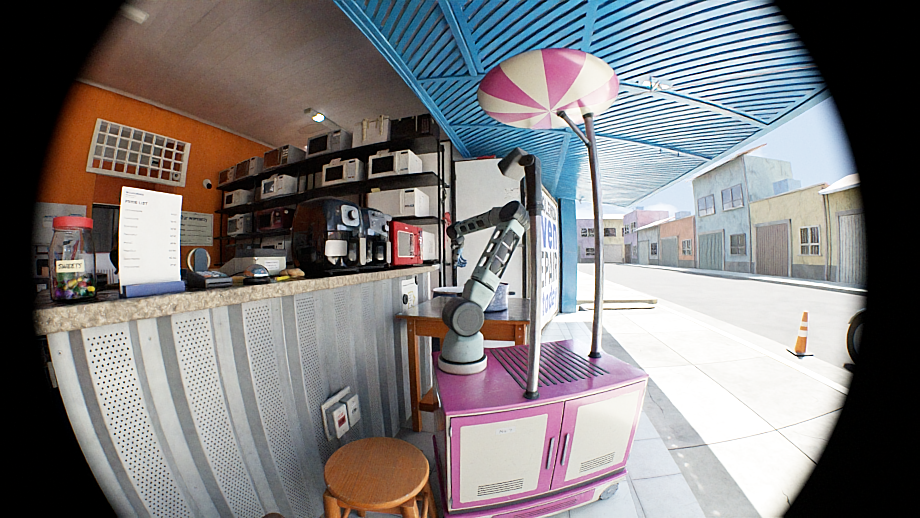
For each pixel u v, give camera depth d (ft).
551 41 3.615
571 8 2.807
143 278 1.180
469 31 3.746
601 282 3.322
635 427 2.610
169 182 9.110
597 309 3.346
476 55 4.421
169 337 1.297
